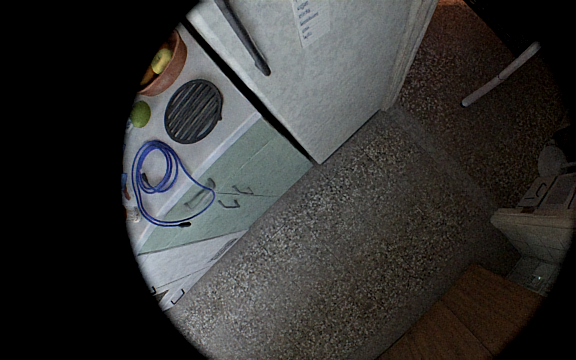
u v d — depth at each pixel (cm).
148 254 51.7
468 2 111.6
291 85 46.6
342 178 130.4
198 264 95.7
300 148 132.8
